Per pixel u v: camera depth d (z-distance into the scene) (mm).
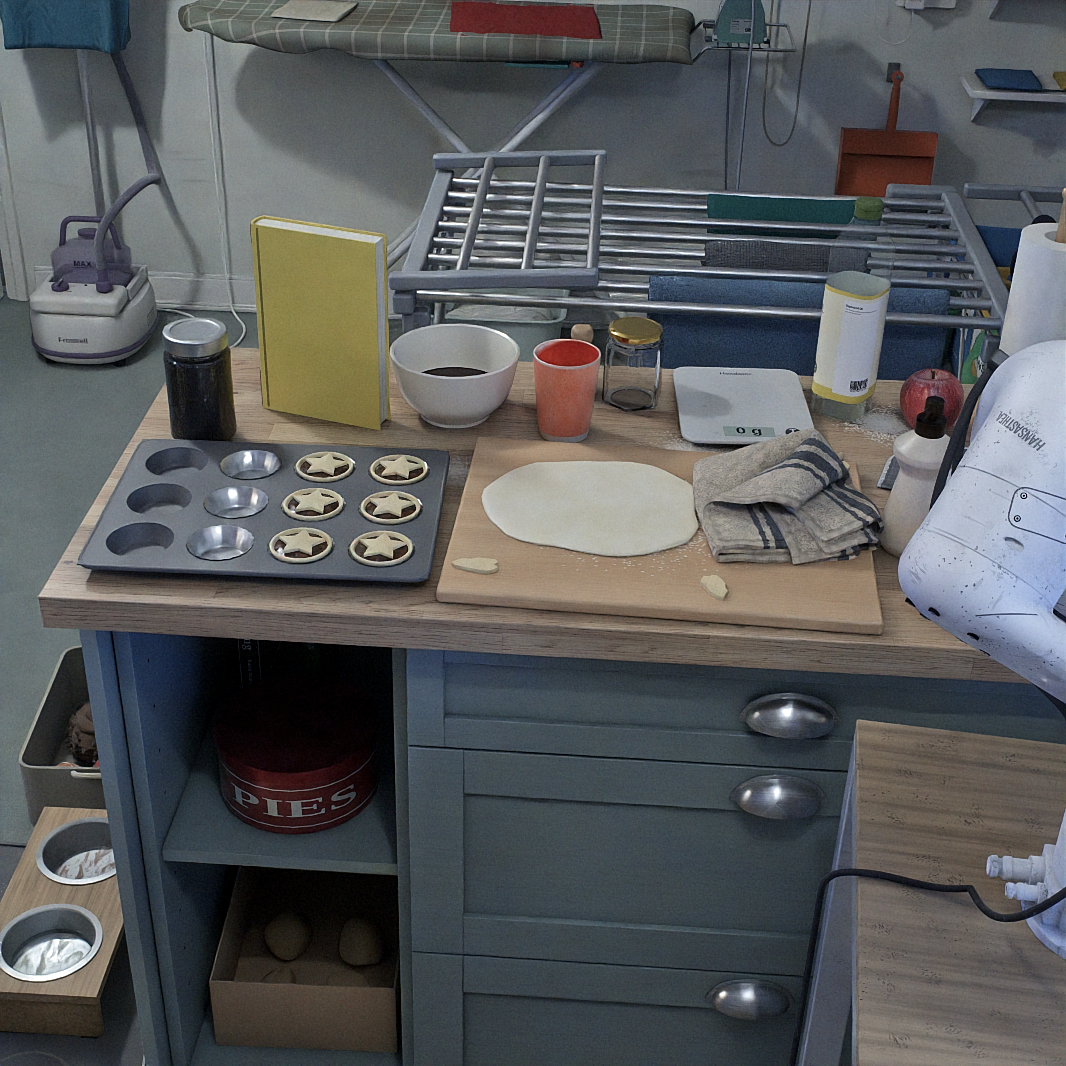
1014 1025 1141
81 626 1577
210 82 4106
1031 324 1833
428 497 1707
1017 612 834
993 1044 1126
